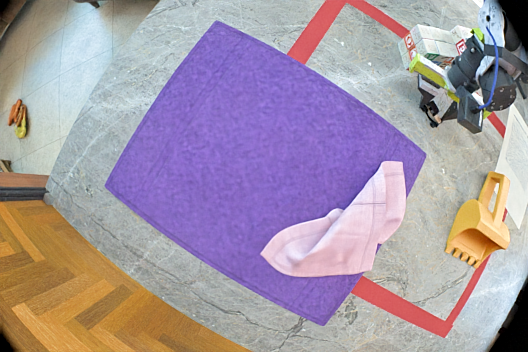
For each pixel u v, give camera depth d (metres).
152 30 0.457
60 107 1.198
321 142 0.437
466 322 0.415
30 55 1.227
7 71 1.229
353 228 0.403
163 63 0.453
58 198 0.444
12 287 0.195
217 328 0.429
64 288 0.279
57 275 0.290
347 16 0.452
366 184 0.420
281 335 0.426
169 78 0.451
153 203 0.437
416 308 0.422
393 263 0.429
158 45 0.455
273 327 0.427
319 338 0.424
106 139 0.448
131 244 0.438
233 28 0.449
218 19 0.455
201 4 0.458
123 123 0.448
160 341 0.318
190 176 0.438
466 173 0.434
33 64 1.221
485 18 0.207
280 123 0.439
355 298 0.427
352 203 0.410
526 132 0.433
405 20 0.451
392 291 0.426
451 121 0.439
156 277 0.435
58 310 0.233
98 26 1.218
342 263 0.421
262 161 0.437
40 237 0.329
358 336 0.423
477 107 0.261
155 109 0.444
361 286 0.428
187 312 0.431
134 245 0.438
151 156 0.440
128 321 0.317
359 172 0.434
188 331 0.386
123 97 0.451
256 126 0.439
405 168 0.433
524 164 0.429
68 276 0.309
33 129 1.197
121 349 0.252
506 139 0.434
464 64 0.290
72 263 0.344
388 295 0.426
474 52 0.257
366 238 0.408
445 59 0.369
